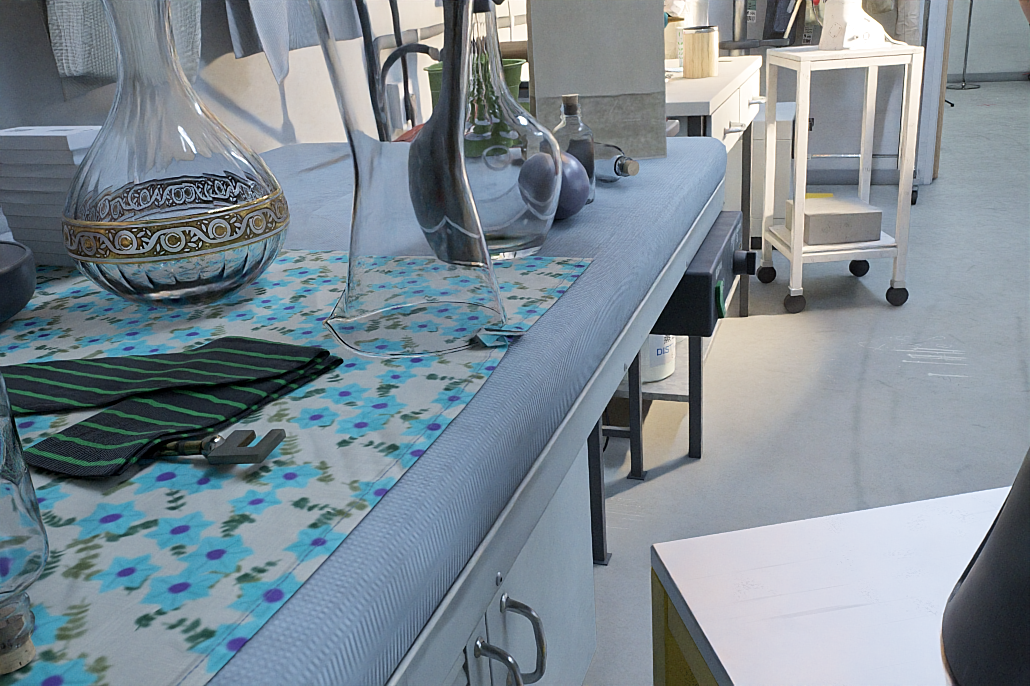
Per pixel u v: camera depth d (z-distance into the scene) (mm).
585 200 819
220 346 554
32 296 720
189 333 611
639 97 1074
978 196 4574
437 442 443
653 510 2073
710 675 519
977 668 454
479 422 464
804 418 2446
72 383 526
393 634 359
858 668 486
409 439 444
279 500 397
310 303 655
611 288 675
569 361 572
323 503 392
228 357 538
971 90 8200
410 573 373
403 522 383
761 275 3509
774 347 2921
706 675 526
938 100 4776
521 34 2521
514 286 658
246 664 303
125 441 446
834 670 486
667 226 855
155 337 607
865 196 3412
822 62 2906
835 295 3343
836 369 2729
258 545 365
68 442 455
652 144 1092
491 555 474
